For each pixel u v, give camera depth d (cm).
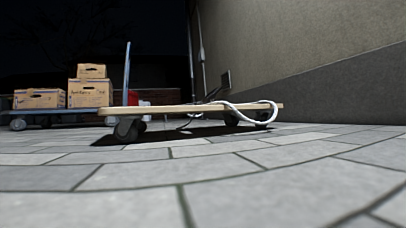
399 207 6.6
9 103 323.5
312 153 21.6
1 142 40.4
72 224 7.6
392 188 8.8
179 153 27.8
